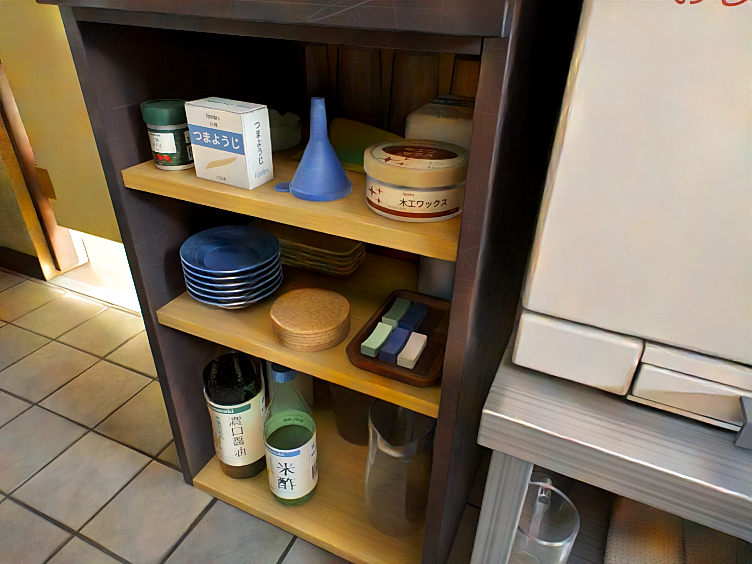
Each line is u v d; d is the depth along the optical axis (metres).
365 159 0.432
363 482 0.761
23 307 1.302
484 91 0.330
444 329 0.566
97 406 1.014
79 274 1.448
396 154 0.439
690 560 0.612
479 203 0.367
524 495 0.455
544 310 0.392
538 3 0.364
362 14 0.320
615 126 0.313
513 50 0.323
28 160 1.271
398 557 0.664
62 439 0.941
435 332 0.556
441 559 0.642
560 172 0.339
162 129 0.500
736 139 0.291
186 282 0.602
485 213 0.369
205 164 0.494
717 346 0.349
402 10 0.309
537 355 0.413
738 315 0.334
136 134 0.528
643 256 0.342
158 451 0.923
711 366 0.357
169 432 0.960
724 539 0.625
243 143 0.459
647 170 0.317
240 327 0.584
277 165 0.547
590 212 0.343
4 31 1.098
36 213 1.337
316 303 0.582
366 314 0.614
